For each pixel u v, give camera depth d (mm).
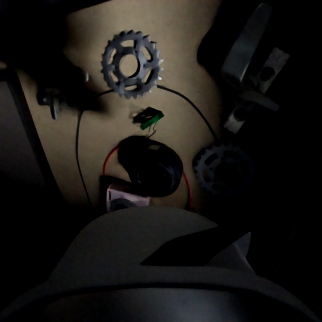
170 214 67
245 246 77
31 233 434
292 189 189
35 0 988
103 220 68
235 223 234
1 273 625
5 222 463
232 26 141
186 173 223
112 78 197
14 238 530
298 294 211
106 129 229
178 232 56
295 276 224
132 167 202
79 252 51
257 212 216
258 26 120
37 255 503
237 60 130
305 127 158
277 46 138
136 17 160
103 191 283
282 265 226
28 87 238
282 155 177
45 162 290
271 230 222
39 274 476
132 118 212
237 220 231
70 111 234
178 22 152
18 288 570
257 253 247
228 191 210
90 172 273
